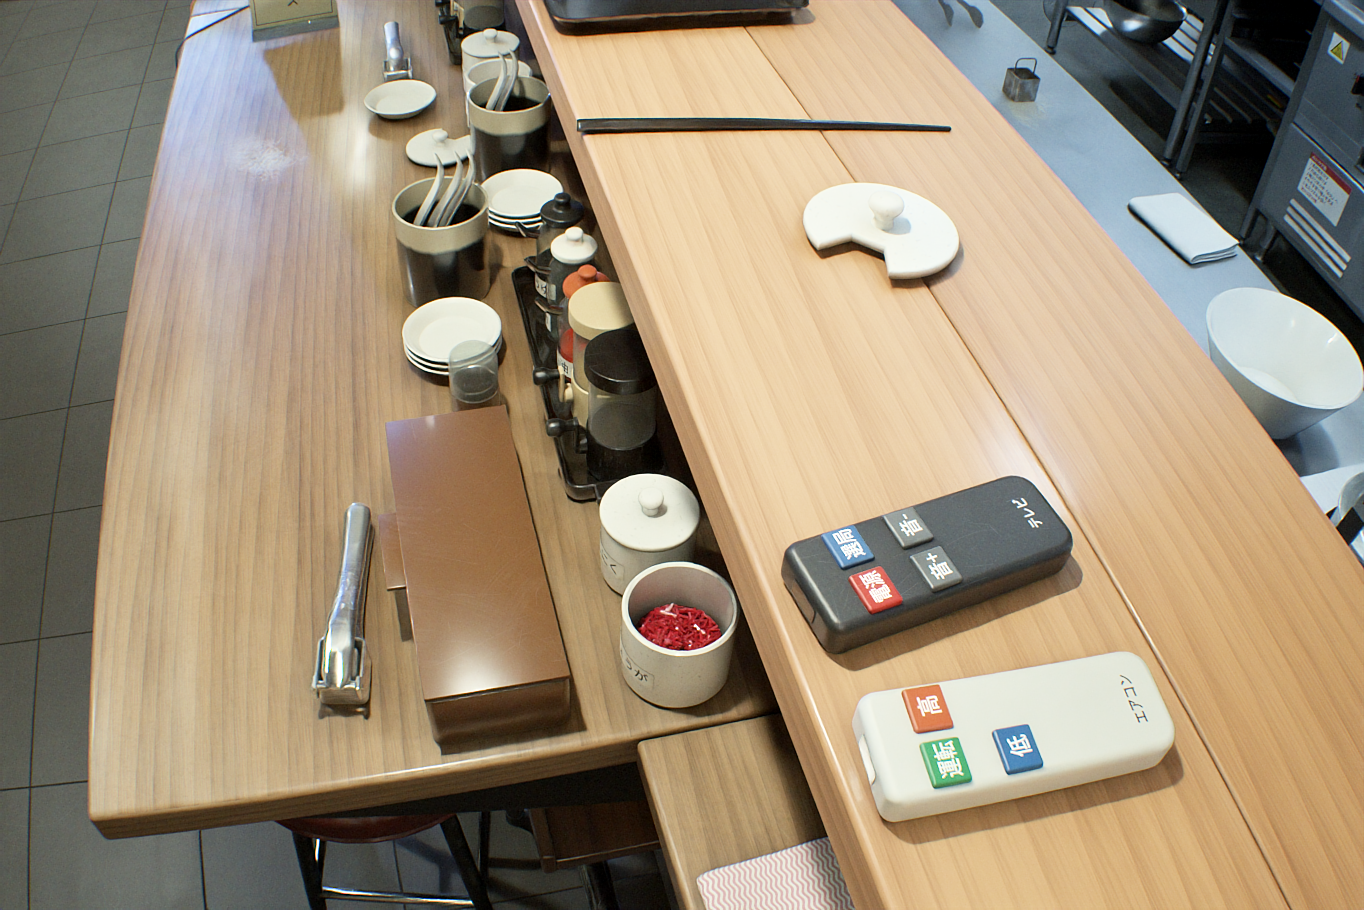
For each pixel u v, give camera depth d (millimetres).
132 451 939
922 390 511
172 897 1484
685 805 756
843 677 402
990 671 408
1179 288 1324
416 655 823
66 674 1724
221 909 1483
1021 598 432
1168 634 423
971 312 553
